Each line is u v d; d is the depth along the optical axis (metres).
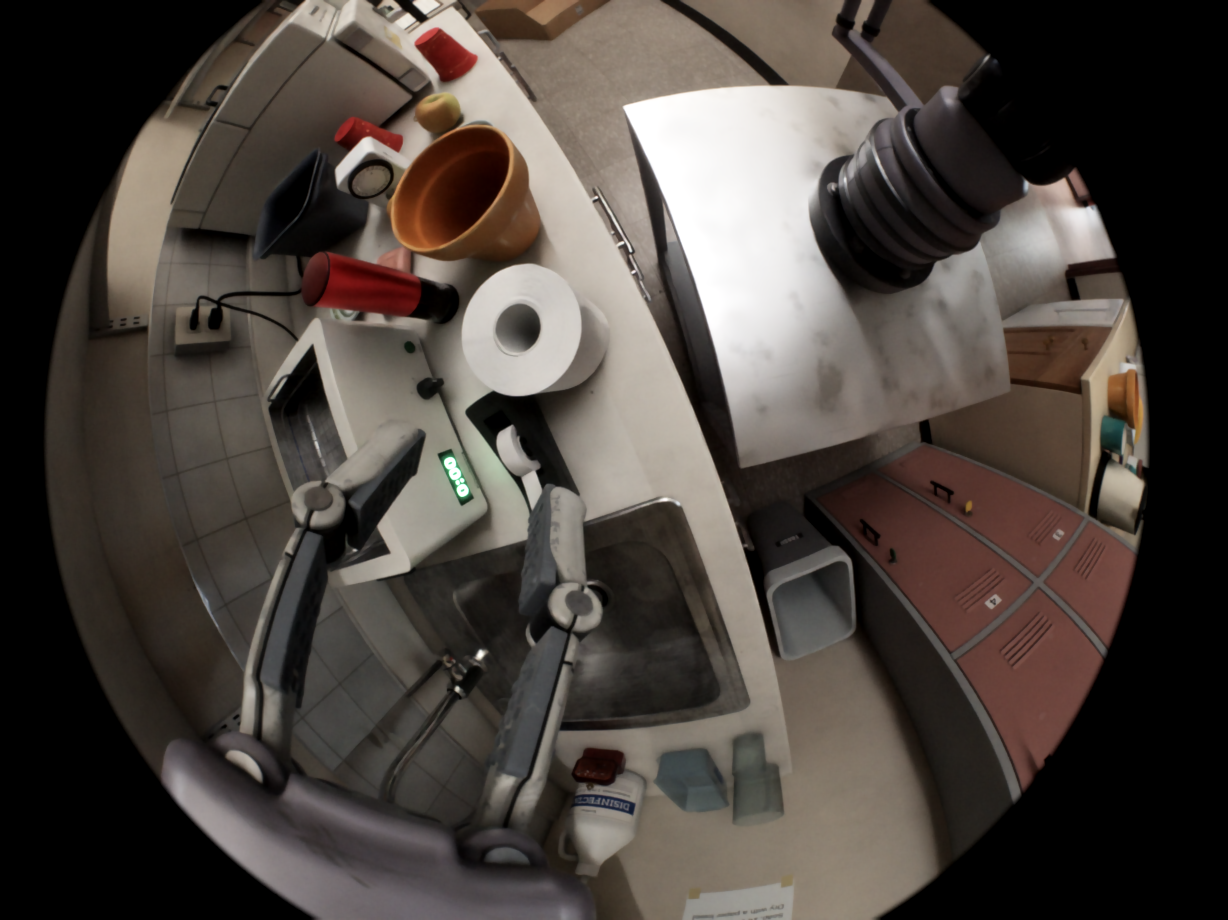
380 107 0.293
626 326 0.345
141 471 0.149
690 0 0.577
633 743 0.478
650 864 0.316
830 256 0.334
